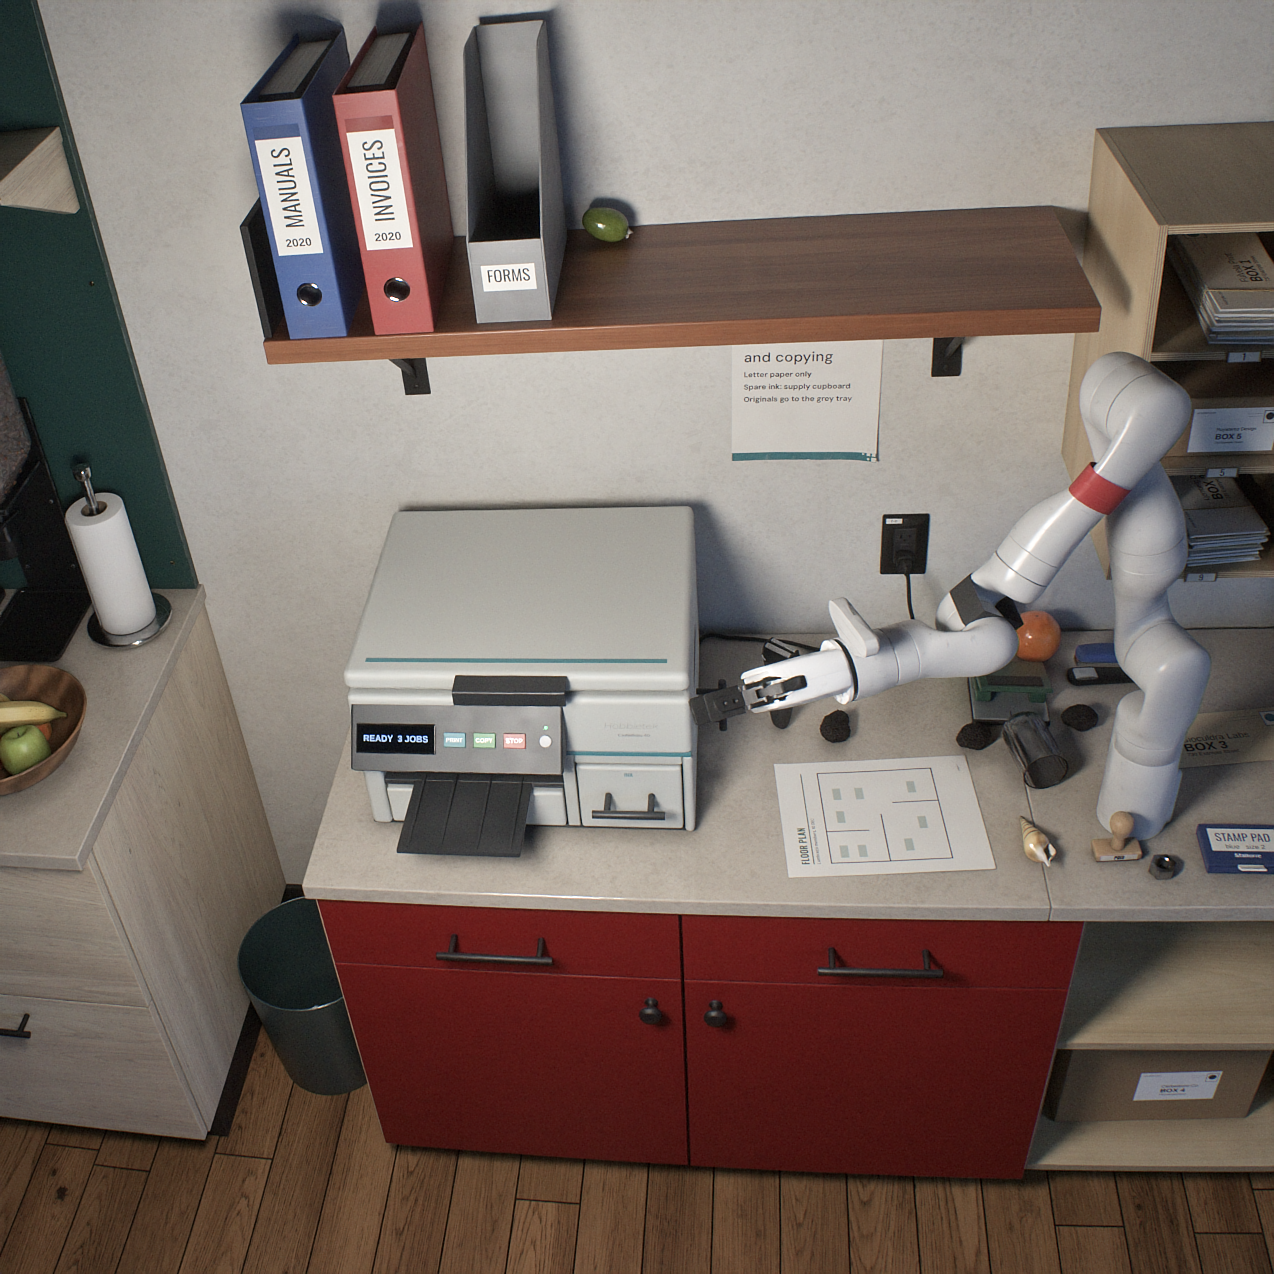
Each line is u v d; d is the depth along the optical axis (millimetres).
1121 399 1459
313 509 2371
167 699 2355
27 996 2298
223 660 2609
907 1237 2203
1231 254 1689
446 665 1918
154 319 2217
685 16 1803
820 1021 2011
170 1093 2384
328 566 2435
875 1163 2196
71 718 2185
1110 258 1734
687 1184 2352
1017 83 1765
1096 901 1771
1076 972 2070
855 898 1846
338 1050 2522
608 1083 2189
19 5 1940
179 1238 2409
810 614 2303
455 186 1998
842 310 1687
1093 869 1814
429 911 2023
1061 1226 2165
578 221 1993
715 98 1856
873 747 2067
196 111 2006
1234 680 2047
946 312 1648
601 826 2012
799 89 1827
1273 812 1831
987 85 1774
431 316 1790
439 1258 2311
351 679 1939
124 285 2192
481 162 1848
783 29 1787
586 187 1962
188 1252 2384
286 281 1798
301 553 2430
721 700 1540
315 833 2836
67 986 2252
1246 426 1662
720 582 2300
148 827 2263
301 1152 2520
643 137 1906
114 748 2178
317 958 2723
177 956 2360
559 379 2144
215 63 1959
